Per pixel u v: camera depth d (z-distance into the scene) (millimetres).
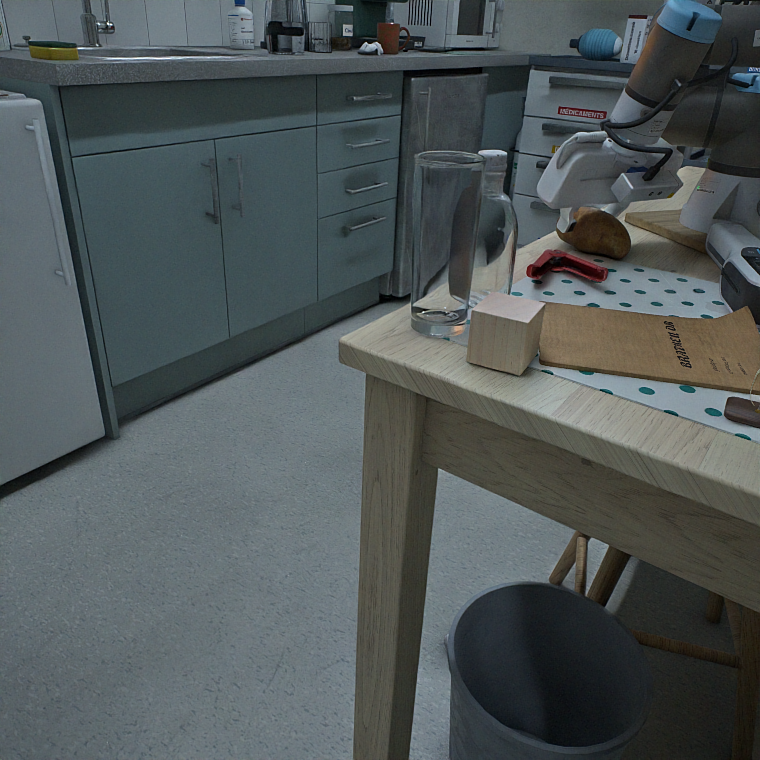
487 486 622
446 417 621
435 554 1431
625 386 552
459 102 2528
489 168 623
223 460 1699
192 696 1110
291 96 1881
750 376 568
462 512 1558
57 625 1225
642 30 2418
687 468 456
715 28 685
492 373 566
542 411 513
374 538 720
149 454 1708
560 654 993
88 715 1072
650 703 798
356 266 2392
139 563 1371
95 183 1489
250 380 2076
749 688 990
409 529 693
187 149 1657
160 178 1620
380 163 2315
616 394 539
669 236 956
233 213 1844
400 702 844
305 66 1835
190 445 1751
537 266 736
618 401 532
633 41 2452
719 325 660
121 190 1546
